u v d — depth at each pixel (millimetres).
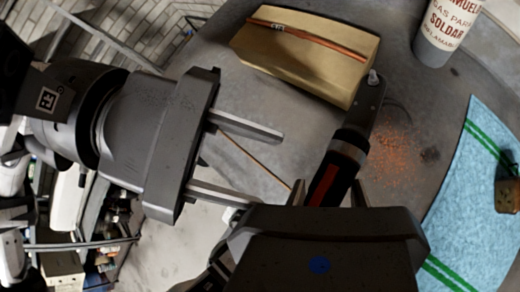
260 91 332
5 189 94
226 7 436
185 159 110
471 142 182
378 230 73
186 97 112
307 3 349
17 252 110
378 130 250
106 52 865
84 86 84
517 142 129
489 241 128
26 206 140
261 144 307
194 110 113
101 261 1299
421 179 211
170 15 1059
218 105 355
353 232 77
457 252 154
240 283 64
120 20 814
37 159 479
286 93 314
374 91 158
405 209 80
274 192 282
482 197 155
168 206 106
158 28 1057
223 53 387
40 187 784
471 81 196
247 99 337
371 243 70
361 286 52
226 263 533
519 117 132
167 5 991
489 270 109
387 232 70
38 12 353
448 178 191
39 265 621
